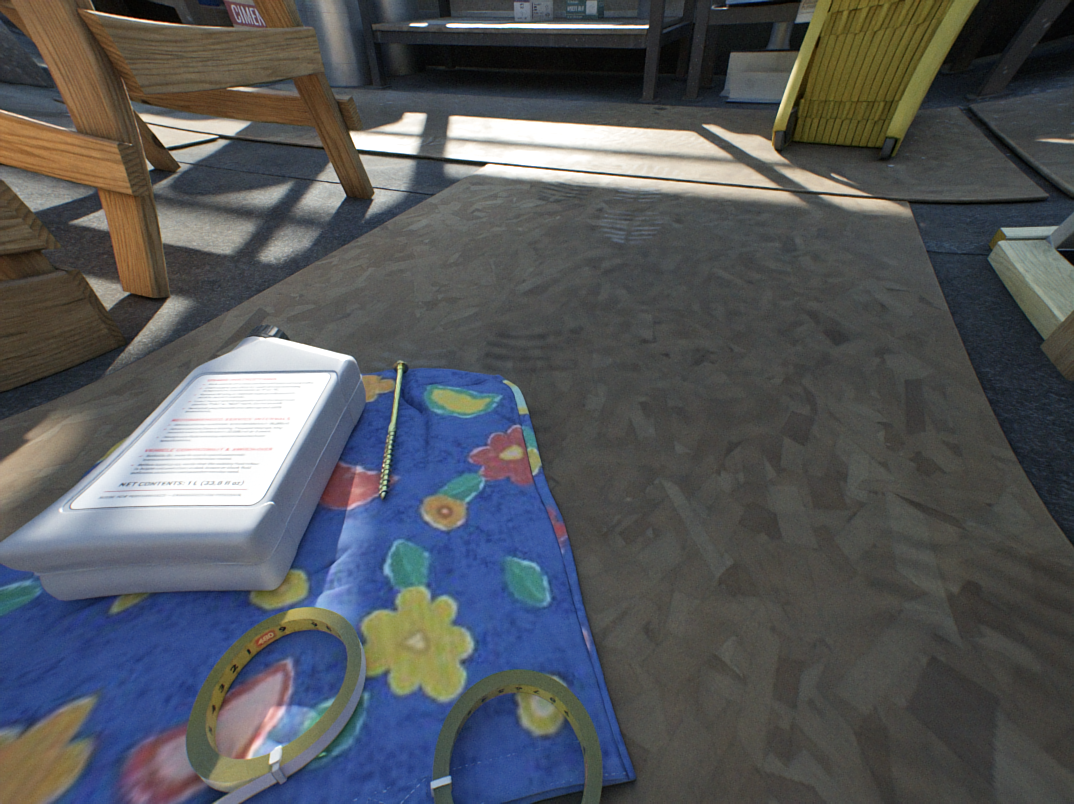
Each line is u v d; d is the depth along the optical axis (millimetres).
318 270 818
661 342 641
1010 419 536
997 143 1300
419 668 329
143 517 344
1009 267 757
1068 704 337
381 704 312
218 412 424
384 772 287
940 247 863
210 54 747
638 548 408
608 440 504
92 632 358
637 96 2053
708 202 1040
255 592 369
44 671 345
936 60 1173
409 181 1217
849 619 362
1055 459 495
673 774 293
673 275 787
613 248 871
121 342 667
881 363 599
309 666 329
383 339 656
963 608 371
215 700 309
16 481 480
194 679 327
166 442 400
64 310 615
